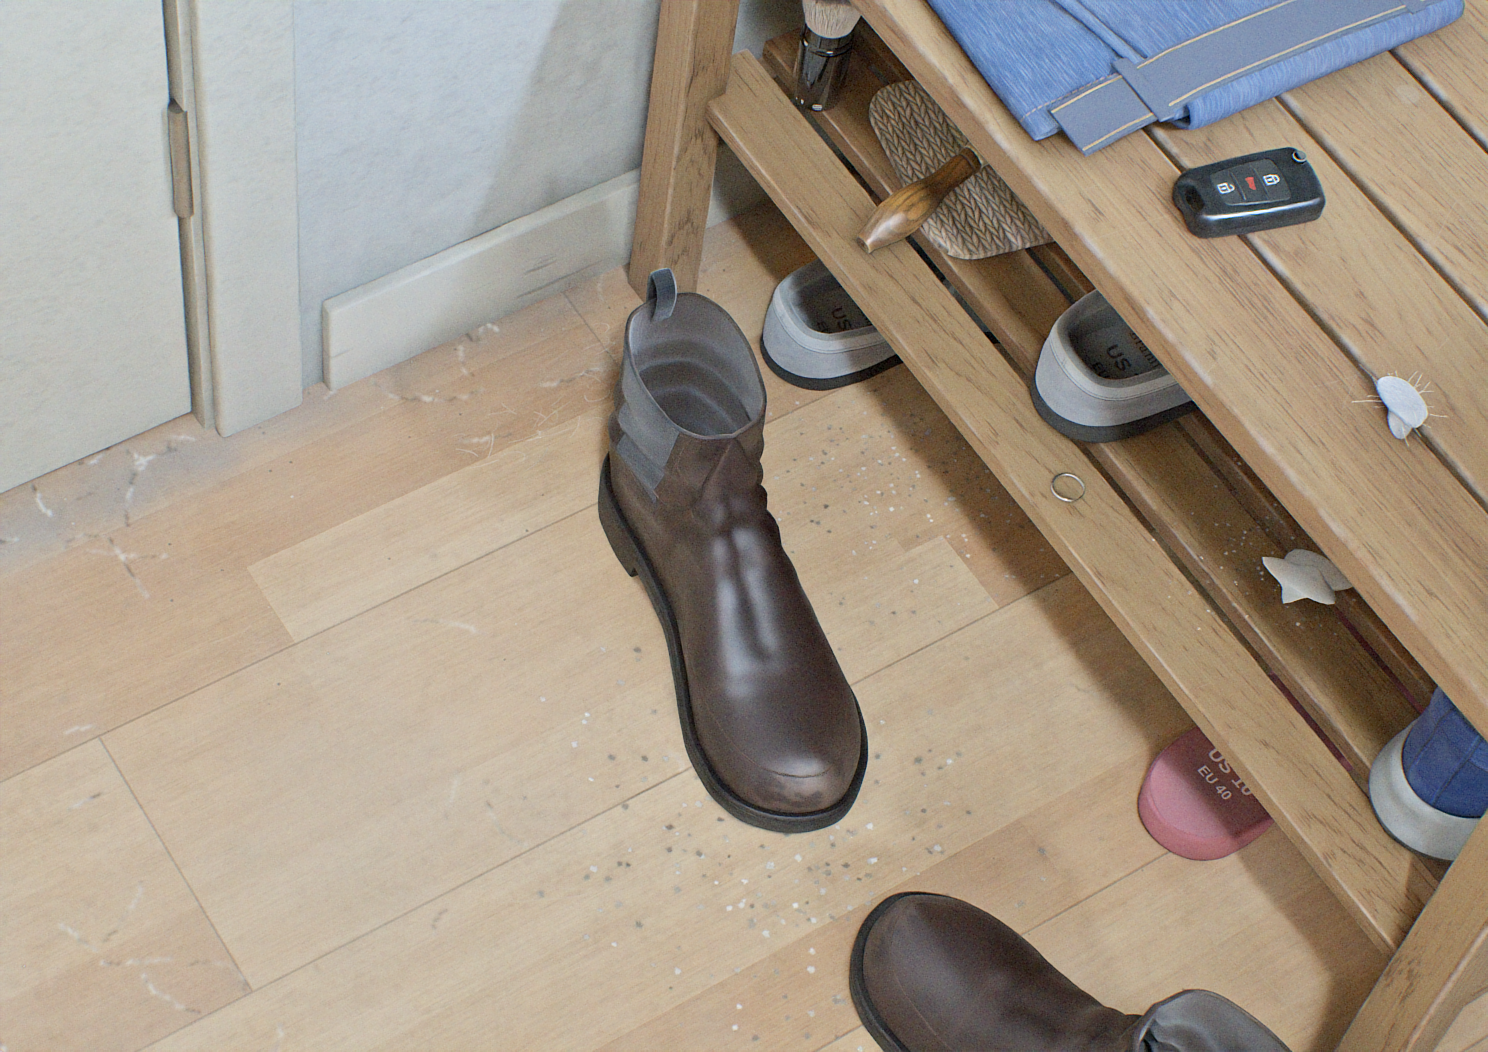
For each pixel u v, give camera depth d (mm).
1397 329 1521
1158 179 1562
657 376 1899
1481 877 1472
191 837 1803
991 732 1897
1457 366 1512
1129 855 1858
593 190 1999
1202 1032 1640
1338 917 1848
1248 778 1663
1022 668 1926
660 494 1836
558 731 1867
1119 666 1934
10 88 1635
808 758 1810
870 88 1911
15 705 1841
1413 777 1611
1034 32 1583
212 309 1855
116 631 1876
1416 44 1634
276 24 1683
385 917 1786
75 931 1762
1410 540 1449
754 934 1803
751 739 1819
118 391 1897
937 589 1953
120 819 1805
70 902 1771
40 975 1744
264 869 1796
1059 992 1723
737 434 1780
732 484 1808
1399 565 1440
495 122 1889
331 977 1761
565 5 1838
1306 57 1578
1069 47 1576
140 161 1742
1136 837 1865
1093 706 1915
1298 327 1516
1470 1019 1818
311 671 1874
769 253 2095
